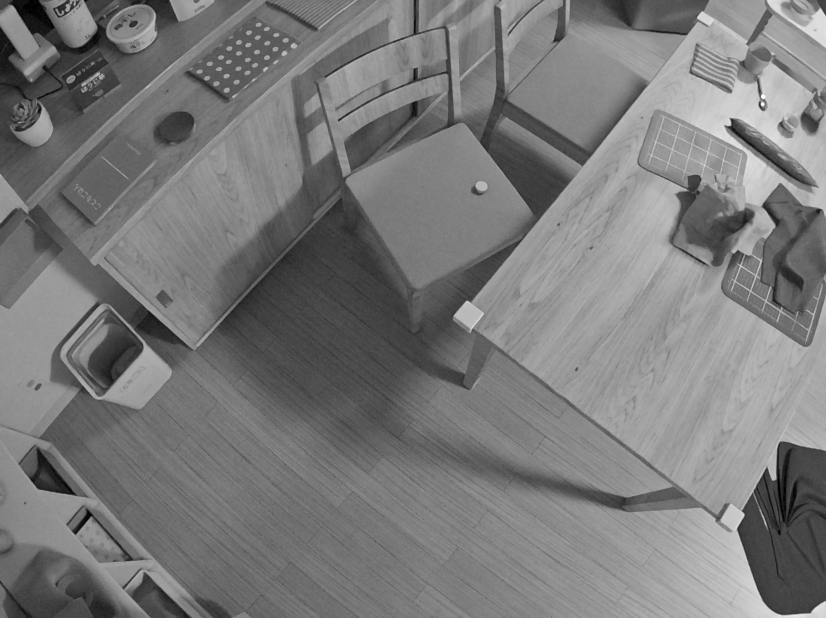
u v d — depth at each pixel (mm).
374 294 2152
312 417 1997
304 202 2027
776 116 1613
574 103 1923
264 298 2146
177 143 1384
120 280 1446
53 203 1335
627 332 1370
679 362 1343
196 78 1458
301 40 1499
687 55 1686
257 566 1819
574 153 1927
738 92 1640
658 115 1592
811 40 1738
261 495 1903
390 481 1924
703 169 1531
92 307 1837
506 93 1929
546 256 1437
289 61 1477
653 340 1363
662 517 1869
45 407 1904
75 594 1384
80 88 1082
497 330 1372
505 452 1957
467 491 1912
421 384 2039
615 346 1358
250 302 2140
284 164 1772
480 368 1735
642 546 1837
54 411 1950
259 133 1569
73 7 1086
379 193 1798
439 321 2117
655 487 1907
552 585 1799
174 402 2009
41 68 1167
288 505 1893
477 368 1757
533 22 1875
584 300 1398
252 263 1993
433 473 1933
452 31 1592
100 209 1313
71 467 1909
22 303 1537
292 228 2074
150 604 1687
